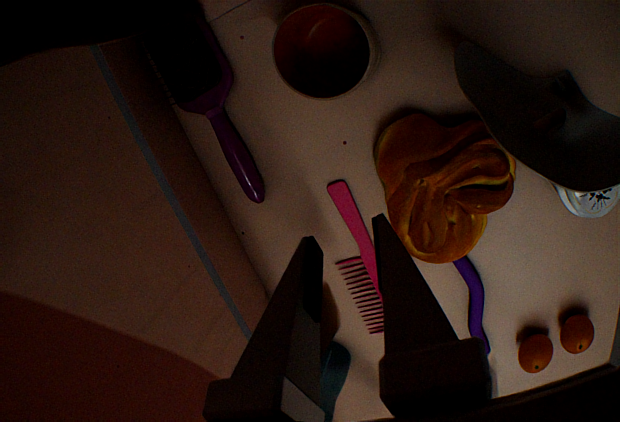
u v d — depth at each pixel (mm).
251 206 456
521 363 391
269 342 106
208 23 346
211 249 438
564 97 237
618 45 210
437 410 75
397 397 73
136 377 332
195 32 341
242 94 380
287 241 466
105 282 322
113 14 172
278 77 356
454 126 320
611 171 192
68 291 288
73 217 302
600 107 239
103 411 293
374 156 358
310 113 367
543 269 356
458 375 68
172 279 396
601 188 193
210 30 348
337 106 353
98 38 162
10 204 250
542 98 246
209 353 425
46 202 280
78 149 314
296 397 95
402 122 318
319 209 426
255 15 325
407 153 314
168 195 402
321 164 394
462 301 421
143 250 367
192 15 230
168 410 356
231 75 362
